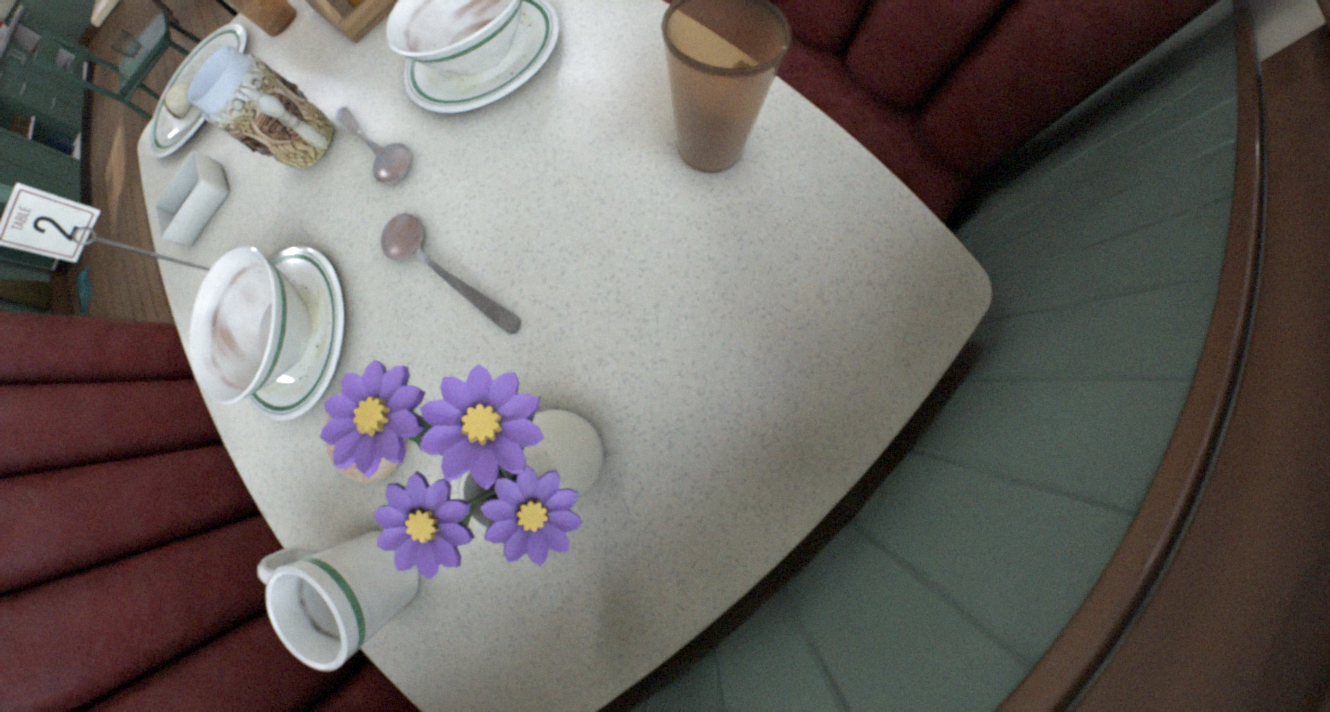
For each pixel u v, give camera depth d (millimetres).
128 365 423
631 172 307
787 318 293
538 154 309
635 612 266
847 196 304
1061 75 354
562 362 289
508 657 260
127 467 332
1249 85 126
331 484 276
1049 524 149
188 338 291
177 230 276
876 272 297
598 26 327
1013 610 131
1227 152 144
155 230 309
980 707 107
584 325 292
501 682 257
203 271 301
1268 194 98
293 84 257
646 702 286
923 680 139
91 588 193
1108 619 86
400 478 278
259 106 201
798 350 290
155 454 416
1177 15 197
